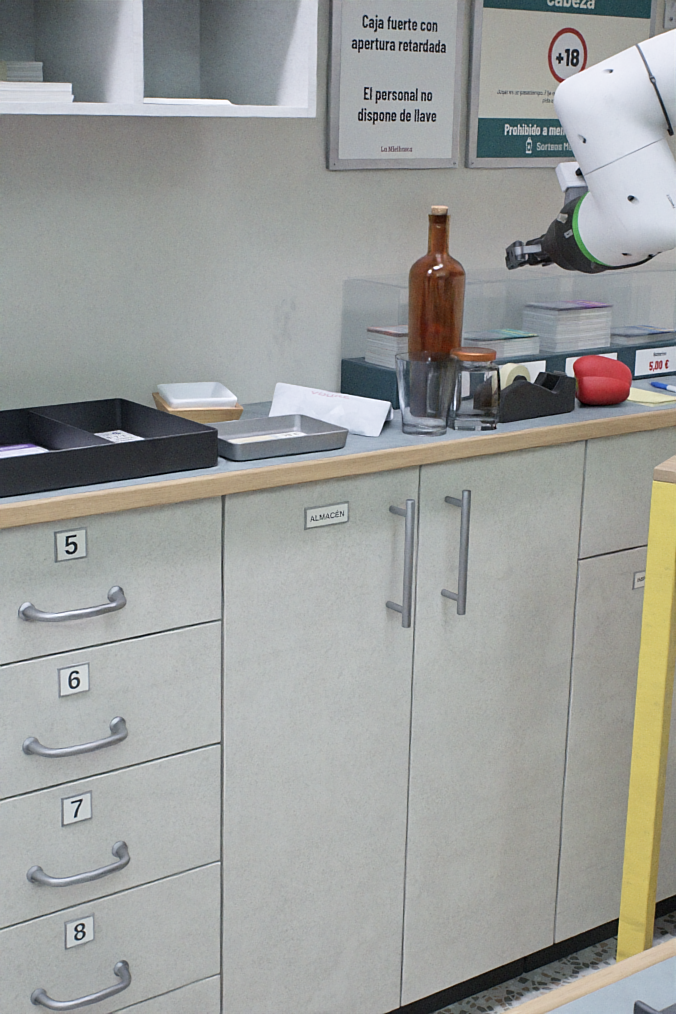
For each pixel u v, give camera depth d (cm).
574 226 193.5
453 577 209.1
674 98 180.0
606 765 237.0
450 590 209.3
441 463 203.3
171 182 208.0
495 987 241.9
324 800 204.1
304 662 196.9
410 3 223.3
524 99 240.0
